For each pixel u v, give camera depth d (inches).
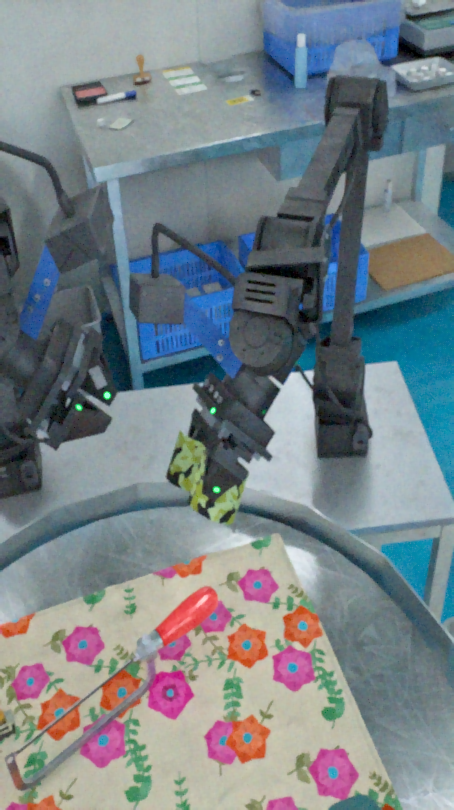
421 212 125.12
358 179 45.78
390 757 35.00
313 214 30.14
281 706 37.05
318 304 30.03
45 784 34.87
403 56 103.24
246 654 39.24
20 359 27.58
